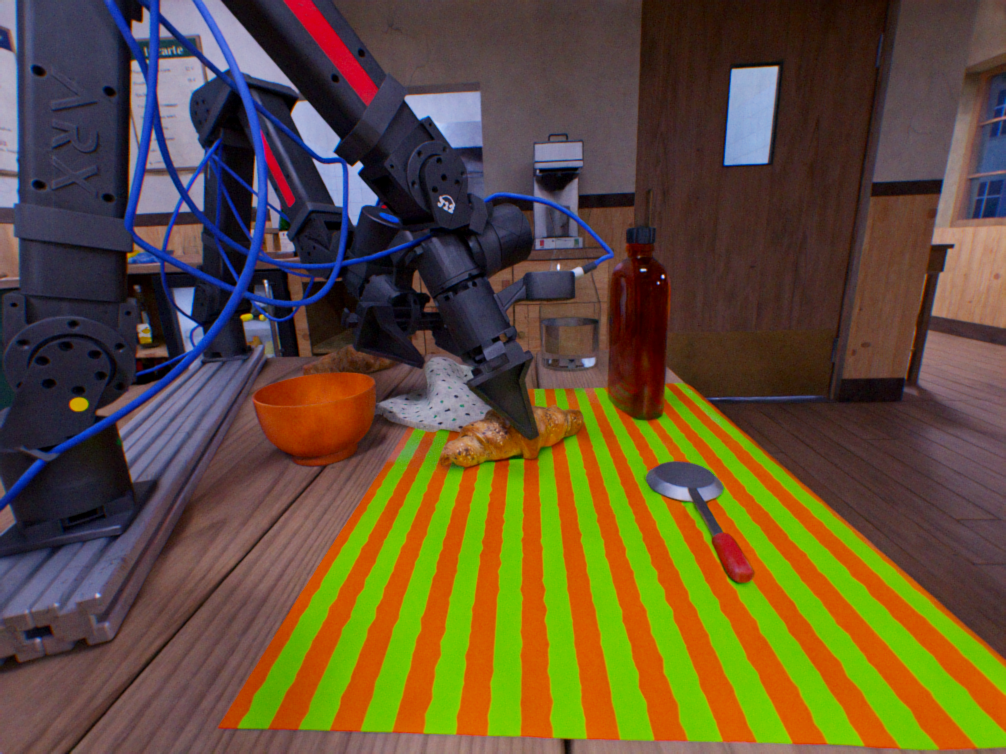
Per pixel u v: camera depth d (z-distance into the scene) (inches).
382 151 15.00
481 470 17.31
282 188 24.70
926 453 82.38
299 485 16.81
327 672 9.28
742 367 109.95
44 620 9.71
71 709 8.75
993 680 8.37
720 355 109.51
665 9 92.50
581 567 12.00
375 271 23.12
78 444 11.71
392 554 12.79
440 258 17.01
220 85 24.09
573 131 97.06
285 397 20.00
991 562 55.10
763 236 102.34
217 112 24.36
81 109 10.73
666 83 95.79
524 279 18.08
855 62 93.06
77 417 11.29
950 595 50.38
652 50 94.42
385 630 10.25
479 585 11.50
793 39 92.63
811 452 84.33
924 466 77.87
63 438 11.21
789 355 108.63
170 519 14.18
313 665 9.45
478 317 17.24
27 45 10.08
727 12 92.07
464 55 94.57
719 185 100.17
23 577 10.63
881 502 68.06
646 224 103.00
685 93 96.07
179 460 16.32
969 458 80.06
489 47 93.96
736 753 7.59
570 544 12.92
